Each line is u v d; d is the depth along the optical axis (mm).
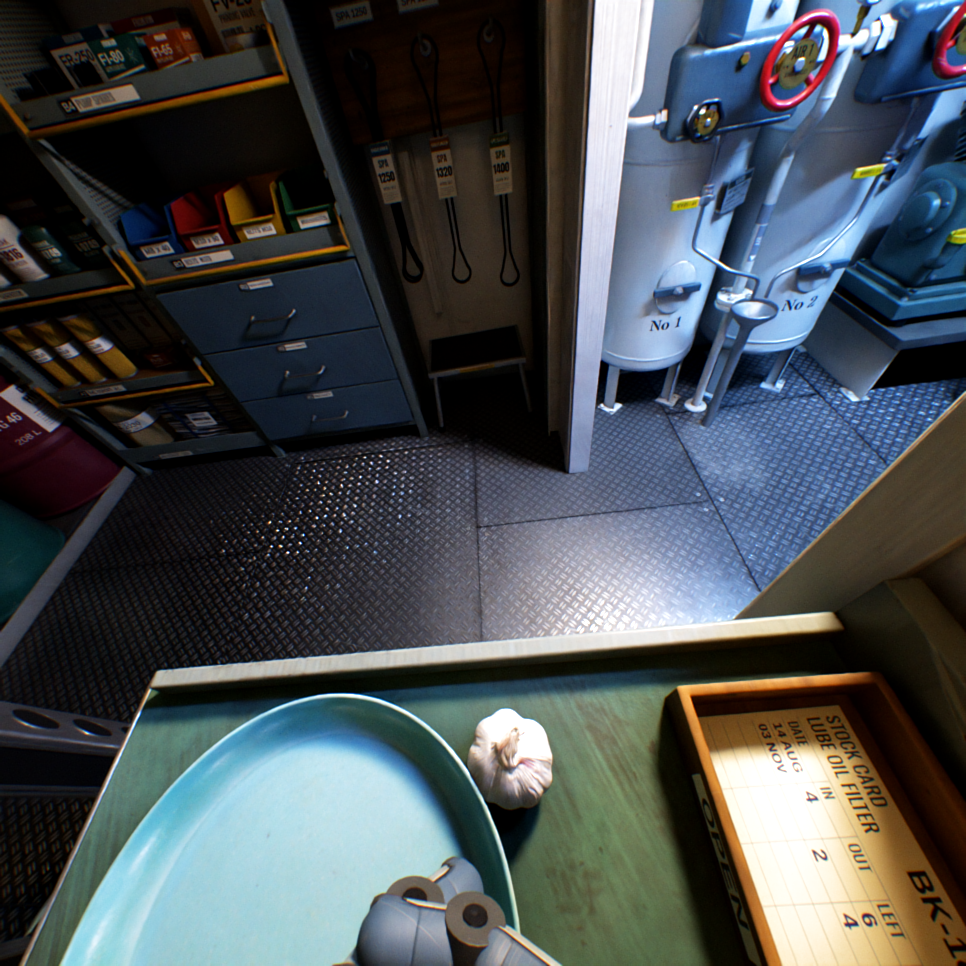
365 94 1140
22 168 1346
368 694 289
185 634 1371
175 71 908
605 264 962
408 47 1073
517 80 1131
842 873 196
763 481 1426
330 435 1810
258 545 1578
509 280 1701
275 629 1334
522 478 1600
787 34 748
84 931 208
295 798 249
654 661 275
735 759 230
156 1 1082
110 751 655
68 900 239
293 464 1870
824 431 1530
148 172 1334
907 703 216
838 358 1670
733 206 1145
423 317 1815
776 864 201
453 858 138
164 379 1544
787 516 1325
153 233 1284
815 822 209
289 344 1429
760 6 830
